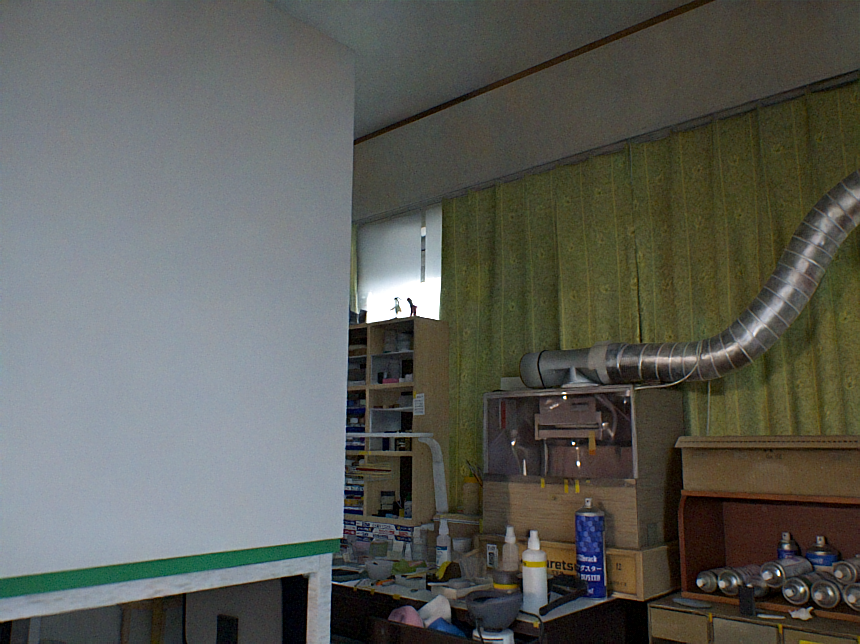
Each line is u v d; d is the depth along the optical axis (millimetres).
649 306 2073
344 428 1336
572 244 2303
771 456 1518
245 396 1182
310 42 1378
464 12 2258
